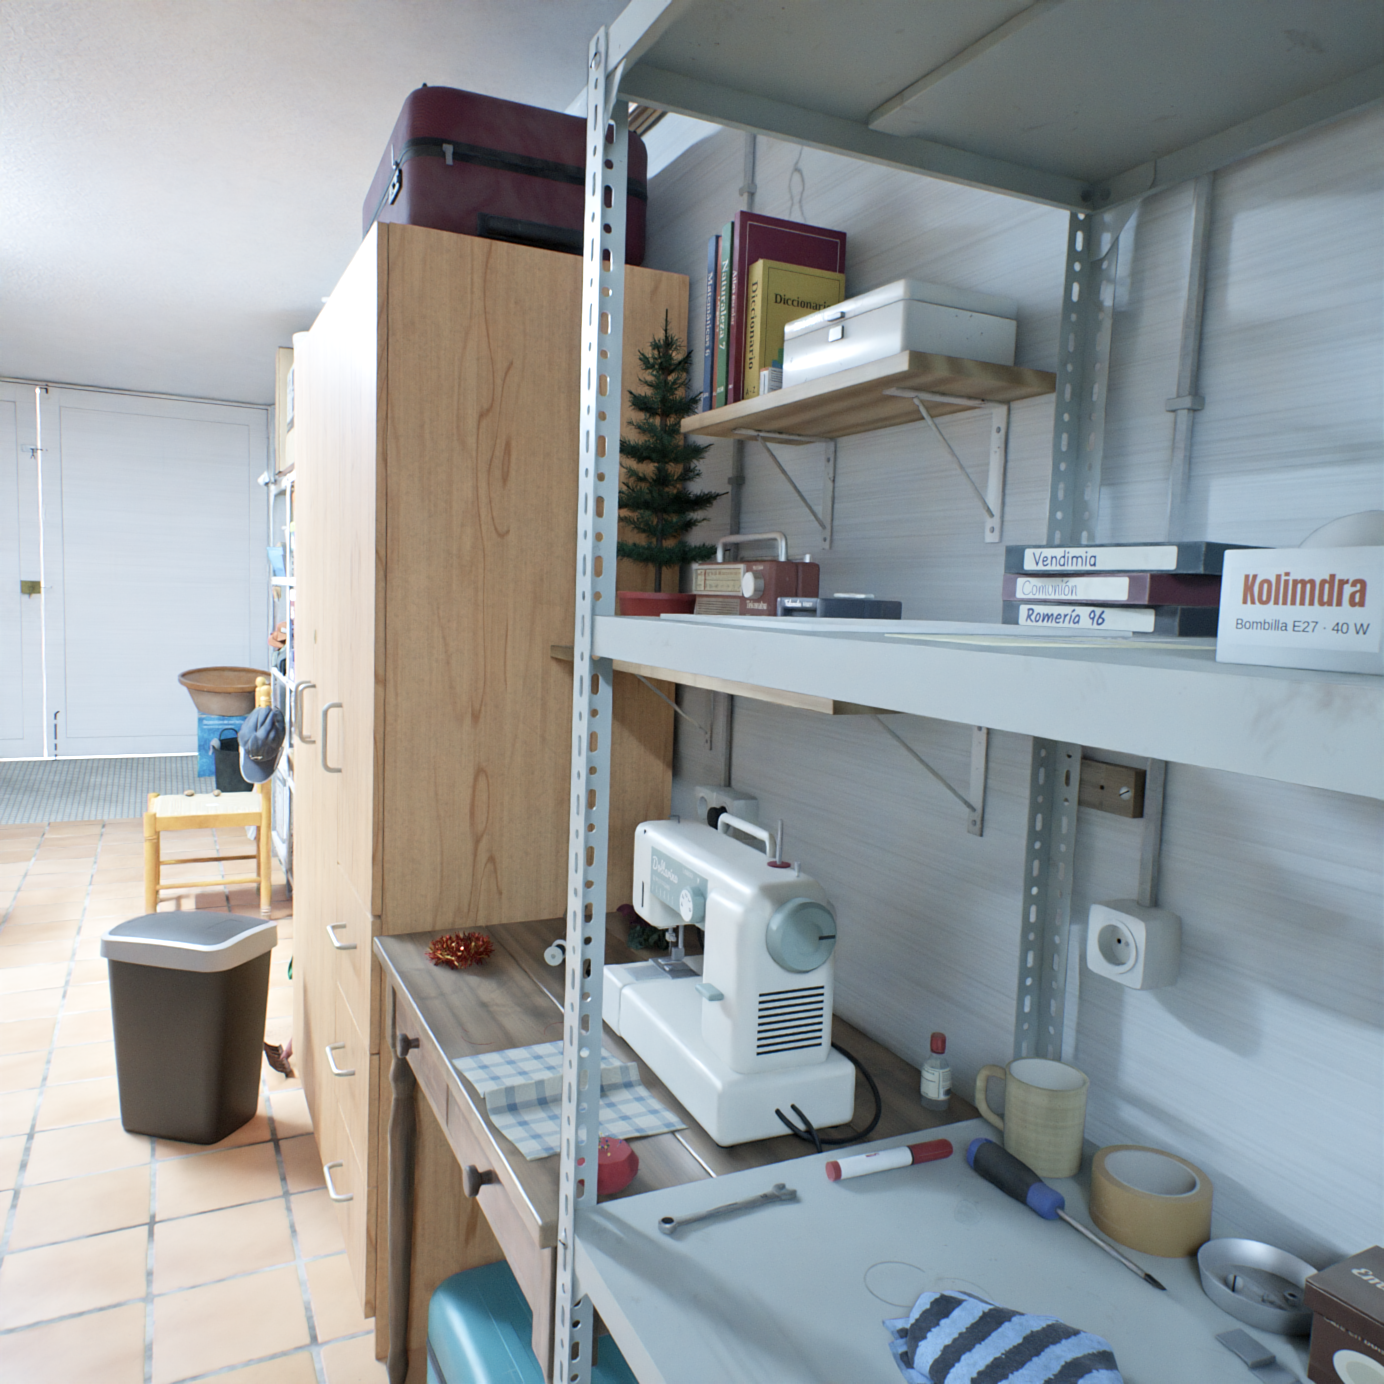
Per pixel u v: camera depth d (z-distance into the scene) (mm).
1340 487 909
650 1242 923
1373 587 383
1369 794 317
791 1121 1173
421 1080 1604
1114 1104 1128
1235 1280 883
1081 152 1034
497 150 1832
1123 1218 945
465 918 1904
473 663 1865
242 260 3982
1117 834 1120
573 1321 978
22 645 6776
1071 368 1173
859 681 547
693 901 1248
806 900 1143
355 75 2495
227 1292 2080
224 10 2243
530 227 1833
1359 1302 767
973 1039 1322
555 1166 1113
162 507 7044
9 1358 1899
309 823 2602
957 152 1034
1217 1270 916
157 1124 2621
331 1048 2085
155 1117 2620
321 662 2387
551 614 1918
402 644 1810
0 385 6601
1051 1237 954
